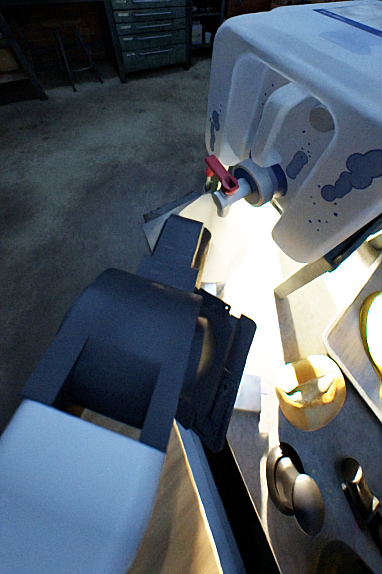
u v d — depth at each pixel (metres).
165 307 0.125
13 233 1.260
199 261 0.213
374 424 0.385
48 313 1.033
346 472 0.329
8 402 0.841
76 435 0.085
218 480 0.769
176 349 0.110
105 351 0.107
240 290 0.505
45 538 0.069
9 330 0.980
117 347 0.108
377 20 0.273
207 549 0.277
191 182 1.623
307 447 0.360
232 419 0.373
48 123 1.899
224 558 0.604
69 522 0.072
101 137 1.847
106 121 1.990
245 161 0.335
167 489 0.303
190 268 0.186
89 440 0.085
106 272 0.140
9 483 0.076
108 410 0.103
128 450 0.084
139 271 0.181
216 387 0.213
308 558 0.296
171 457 0.321
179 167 1.709
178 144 1.880
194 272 0.184
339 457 0.357
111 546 0.070
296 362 0.407
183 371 0.104
